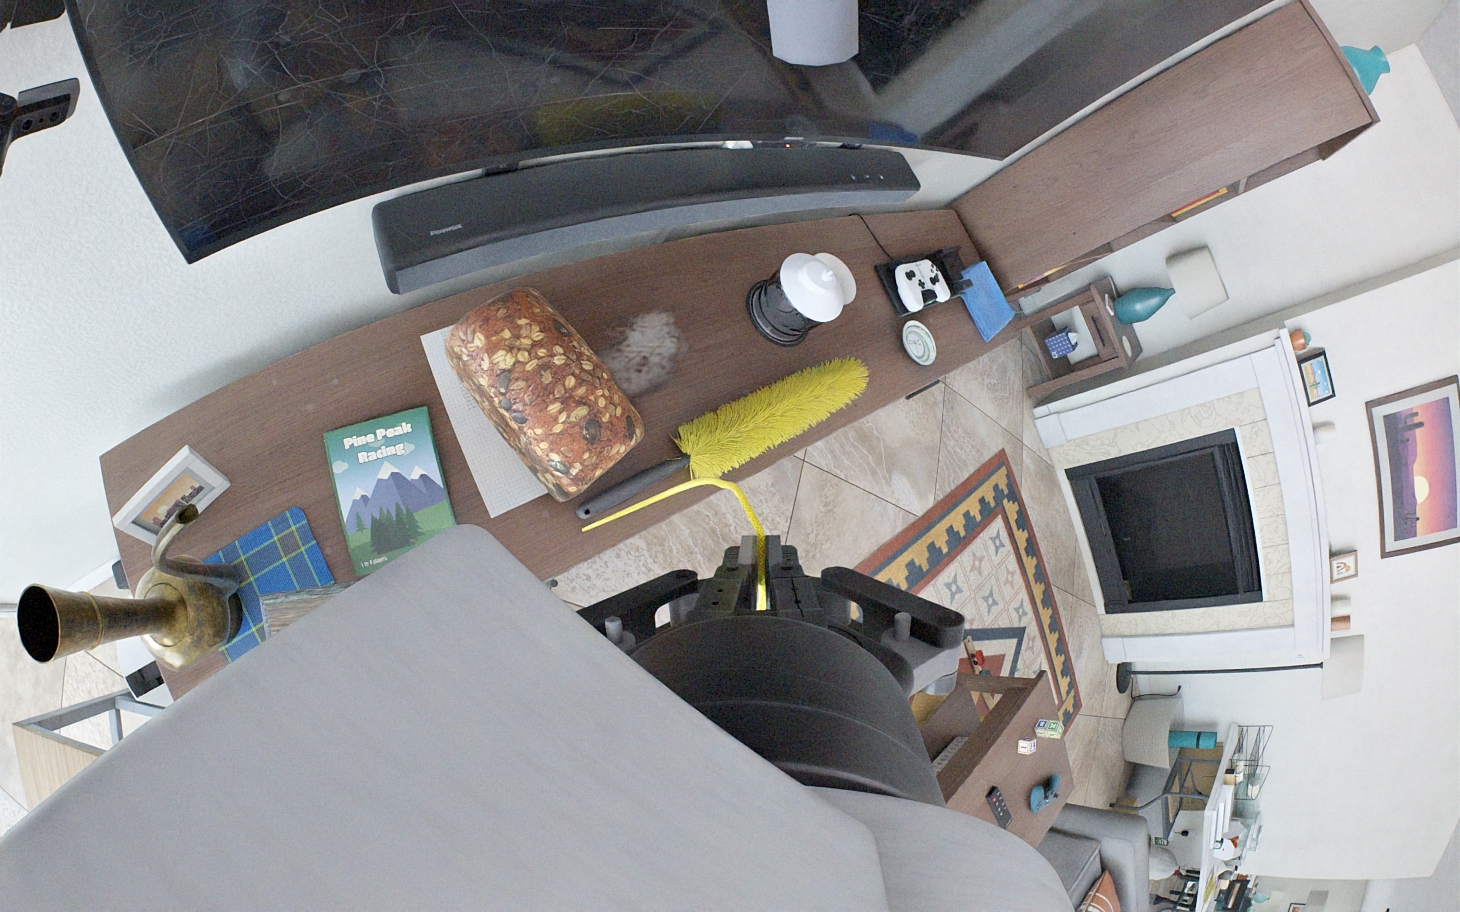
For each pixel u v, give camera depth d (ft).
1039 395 8.280
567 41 0.886
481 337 1.678
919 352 3.378
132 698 1.917
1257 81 1.771
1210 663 7.454
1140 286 6.709
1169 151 2.635
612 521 2.205
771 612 0.526
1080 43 1.472
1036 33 1.368
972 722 5.404
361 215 1.405
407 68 0.726
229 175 0.646
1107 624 8.082
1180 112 2.401
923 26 1.240
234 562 1.394
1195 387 5.575
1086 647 7.845
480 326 1.679
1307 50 1.292
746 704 0.245
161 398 1.375
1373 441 3.584
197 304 1.161
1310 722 5.507
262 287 1.360
